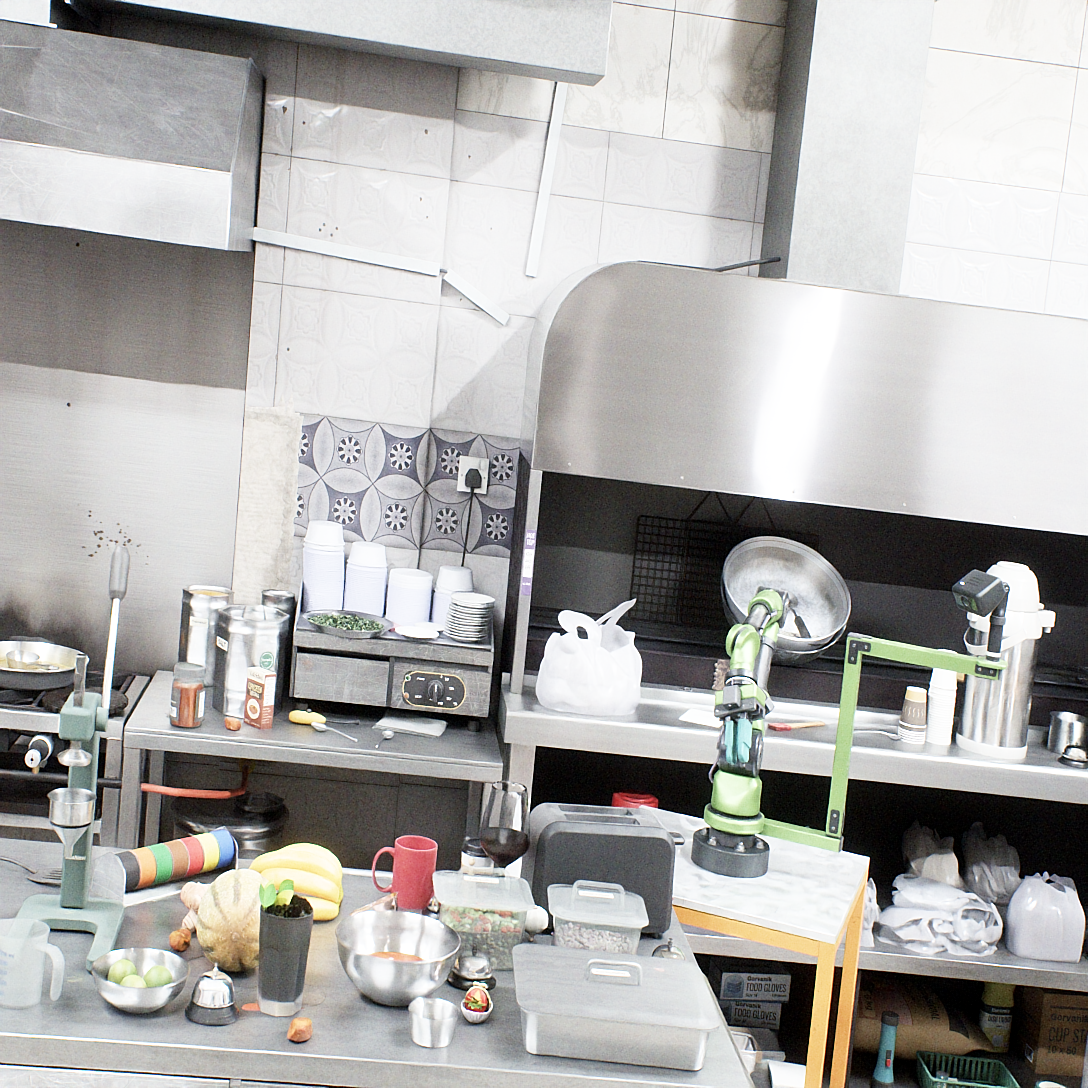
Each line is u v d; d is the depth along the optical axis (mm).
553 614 4920
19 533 4836
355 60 4722
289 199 4752
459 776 4378
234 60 4261
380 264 4781
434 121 4761
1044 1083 4822
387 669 4575
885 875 5161
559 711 4427
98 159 3981
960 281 4992
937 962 4622
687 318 4473
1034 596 4549
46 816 4396
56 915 2884
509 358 4901
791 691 4778
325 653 4757
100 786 4348
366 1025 2675
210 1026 2606
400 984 2701
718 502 4990
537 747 5015
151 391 4819
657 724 4434
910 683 4806
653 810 4014
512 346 4898
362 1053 2580
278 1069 2554
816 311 4502
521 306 4886
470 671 4597
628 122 4846
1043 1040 5014
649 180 4875
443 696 4598
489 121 4814
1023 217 4986
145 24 4700
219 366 4826
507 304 4882
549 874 3121
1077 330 4572
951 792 5147
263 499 4857
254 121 4432
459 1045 2647
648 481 4517
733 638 3514
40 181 3975
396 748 4396
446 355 4884
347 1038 2623
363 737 4458
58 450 4816
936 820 5154
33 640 4872
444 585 4796
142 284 4781
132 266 4772
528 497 4501
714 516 4994
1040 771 4534
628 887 3156
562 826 3126
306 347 4806
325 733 4449
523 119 4822
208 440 4849
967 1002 5234
